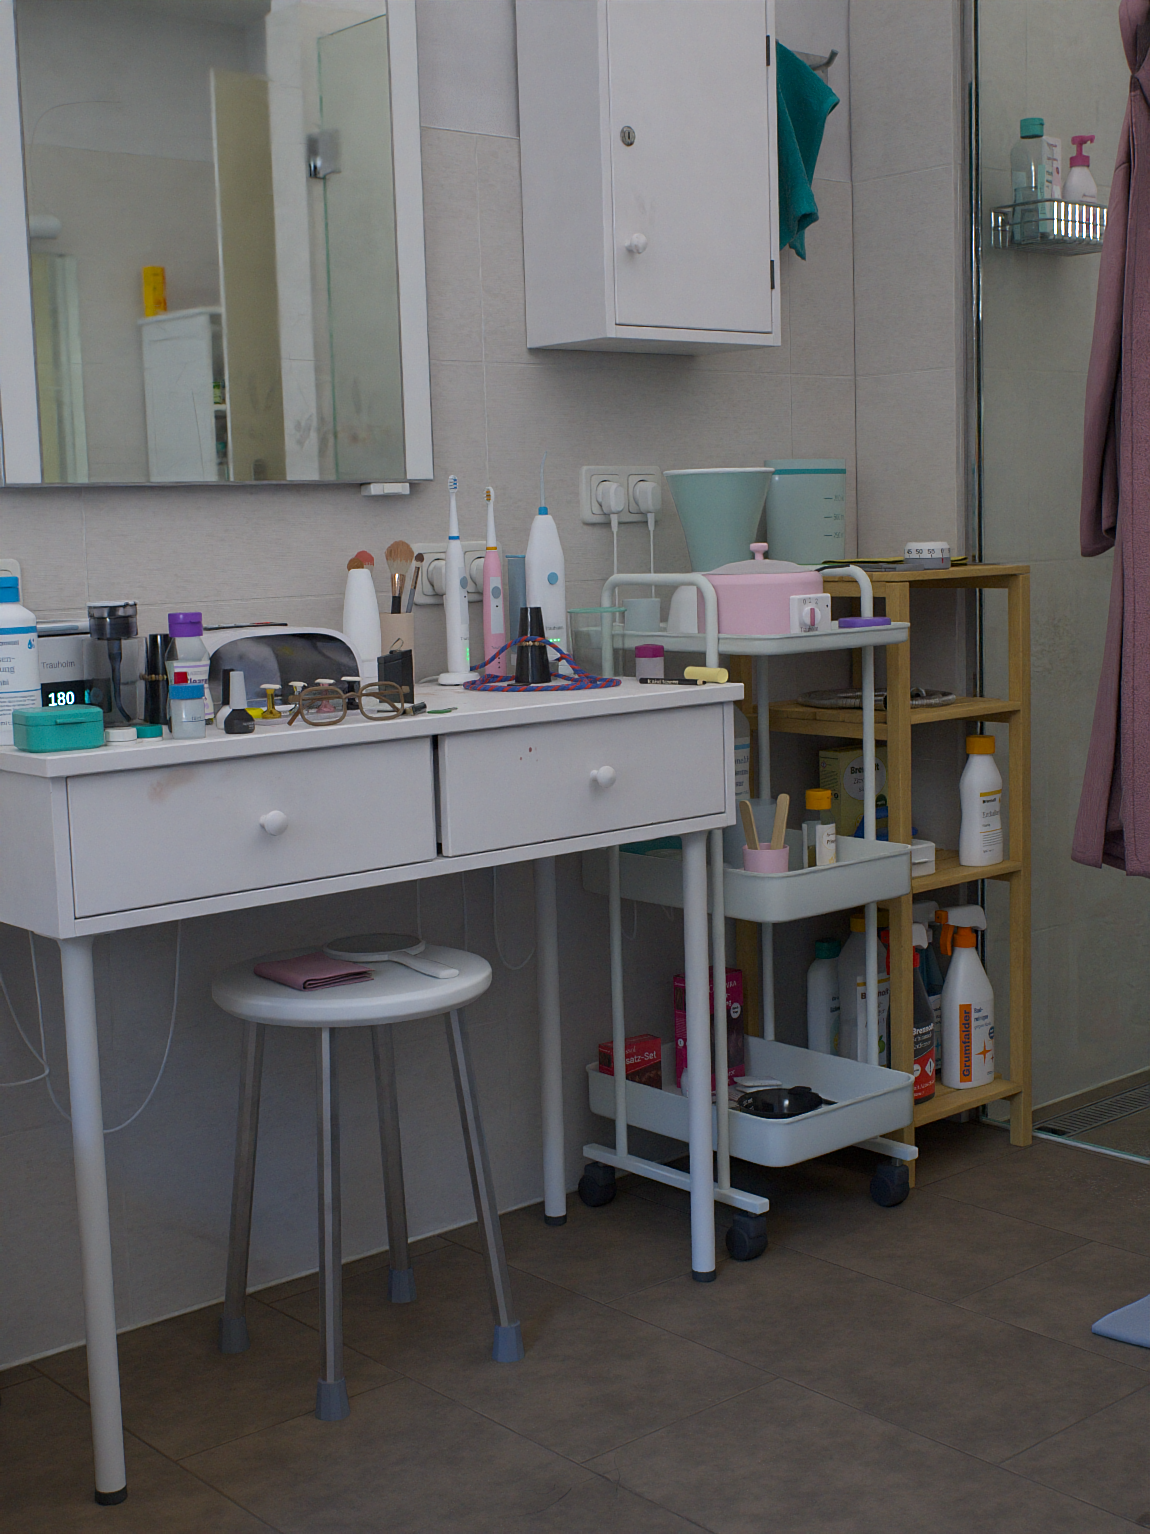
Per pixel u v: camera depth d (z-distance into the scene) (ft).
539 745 7.374
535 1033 9.272
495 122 8.779
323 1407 7.112
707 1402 7.162
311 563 8.282
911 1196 9.267
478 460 8.813
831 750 10.133
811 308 10.131
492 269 8.786
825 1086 9.395
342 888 6.843
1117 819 8.933
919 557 9.201
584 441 9.206
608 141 8.455
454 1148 9.006
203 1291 8.194
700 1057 8.178
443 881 8.855
